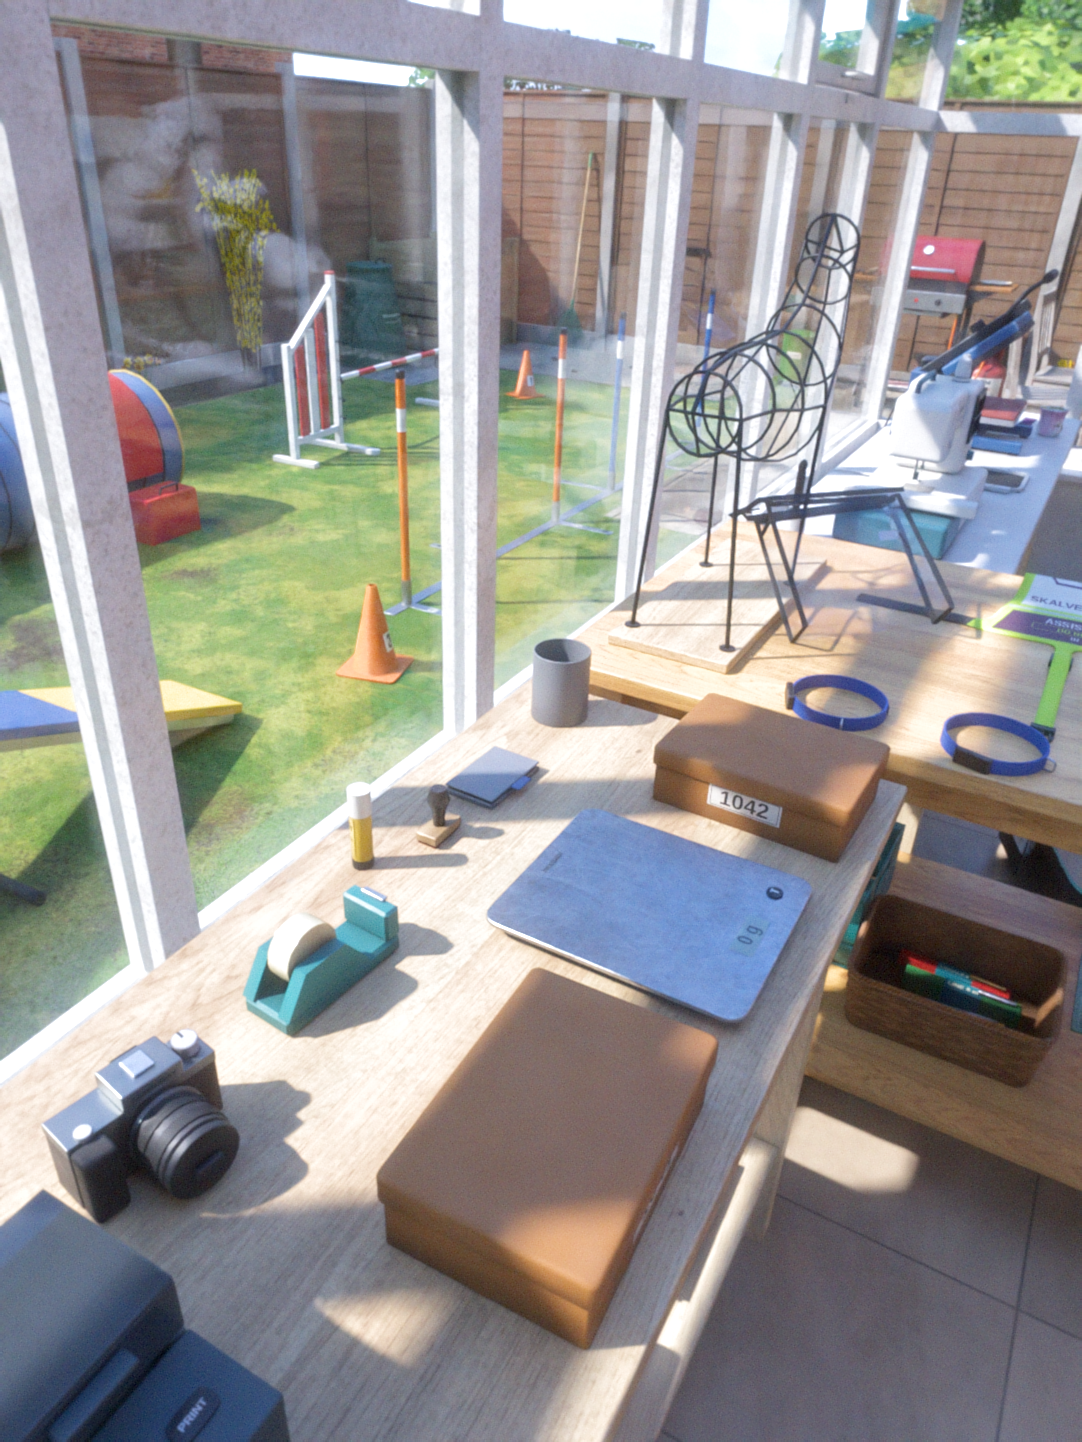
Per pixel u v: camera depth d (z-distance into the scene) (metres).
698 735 1.258
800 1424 1.470
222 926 1.043
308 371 5.467
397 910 0.997
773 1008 0.972
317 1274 0.730
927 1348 1.570
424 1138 0.740
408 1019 0.943
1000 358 6.909
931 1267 1.685
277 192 7.452
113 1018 0.931
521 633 3.779
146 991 0.961
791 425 6.770
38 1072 0.875
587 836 1.163
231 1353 0.681
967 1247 1.718
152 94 6.366
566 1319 0.683
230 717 3.094
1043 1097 1.684
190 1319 0.699
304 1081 0.877
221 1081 0.874
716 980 0.970
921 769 1.347
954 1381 1.529
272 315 7.739
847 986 1.783
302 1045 0.912
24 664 3.422
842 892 1.127
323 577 4.181
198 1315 0.702
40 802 2.736
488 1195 0.702
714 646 1.579
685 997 0.950
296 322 7.957
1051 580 1.825
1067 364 7.103
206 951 1.011
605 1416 0.656
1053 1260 1.703
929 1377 1.533
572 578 4.270
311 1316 0.704
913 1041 1.751
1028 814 1.369
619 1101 0.774
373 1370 0.675
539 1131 0.748
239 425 6.250
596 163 8.225
